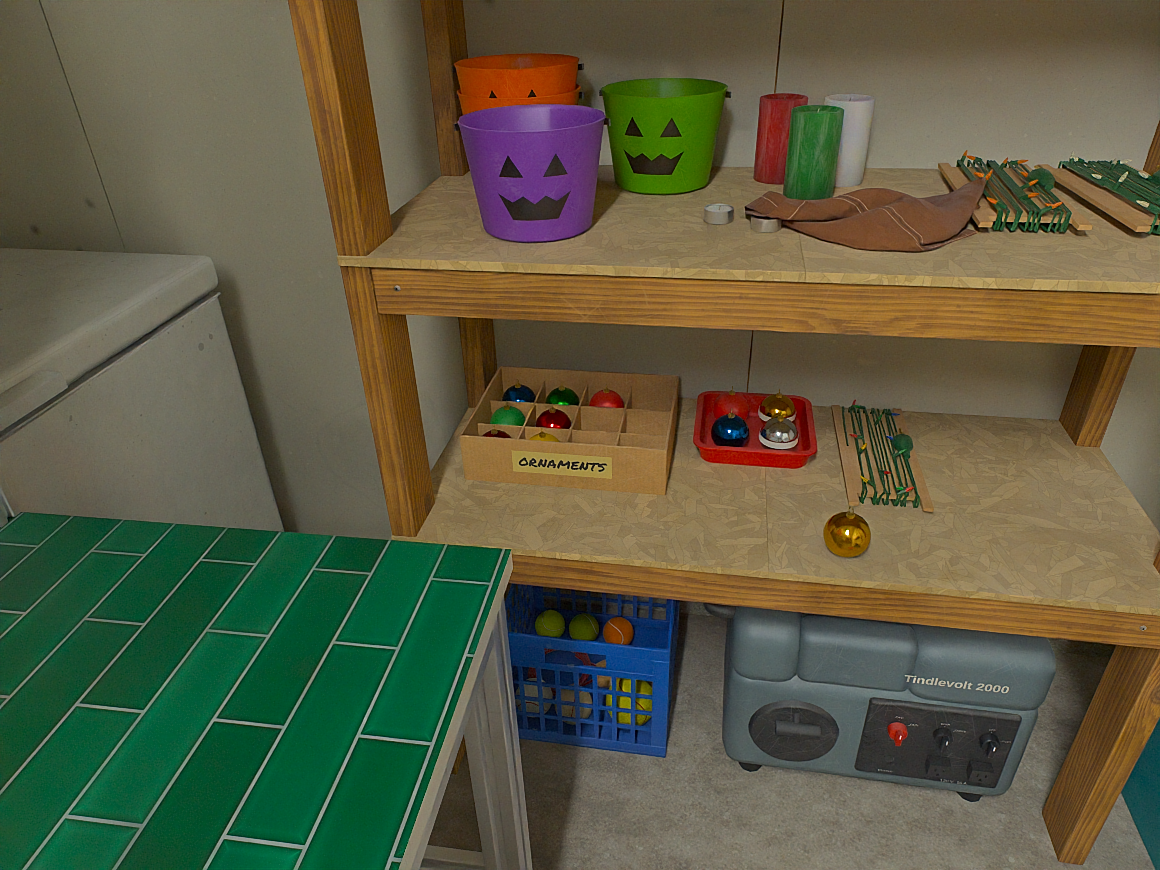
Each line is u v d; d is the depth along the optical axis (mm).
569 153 923
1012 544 1135
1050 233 960
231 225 1506
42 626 756
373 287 984
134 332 1247
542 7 1222
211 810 588
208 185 1472
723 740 1448
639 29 1215
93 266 1383
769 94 1175
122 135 1450
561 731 1510
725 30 1196
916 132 1223
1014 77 1164
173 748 635
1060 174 1115
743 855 1336
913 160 1244
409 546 841
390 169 1396
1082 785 1248
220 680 693
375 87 1328
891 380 1439
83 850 565
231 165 1443
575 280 932
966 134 1213
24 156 1506
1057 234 956
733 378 1491
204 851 561
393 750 627
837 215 977
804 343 1431
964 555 1118
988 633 1247
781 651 1275
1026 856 1323
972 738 1293
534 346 1529
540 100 1097
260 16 1301
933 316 881
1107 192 1033
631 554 1139
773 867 1317
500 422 1359
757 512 1214
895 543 1144
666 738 1479
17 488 1062
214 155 1439
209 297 1442
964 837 1353
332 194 926
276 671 700
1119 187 1018
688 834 1369
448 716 653
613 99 1103
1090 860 1315
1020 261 882
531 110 1043
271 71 1344
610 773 1473
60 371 1113
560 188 943
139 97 1407
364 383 1057
